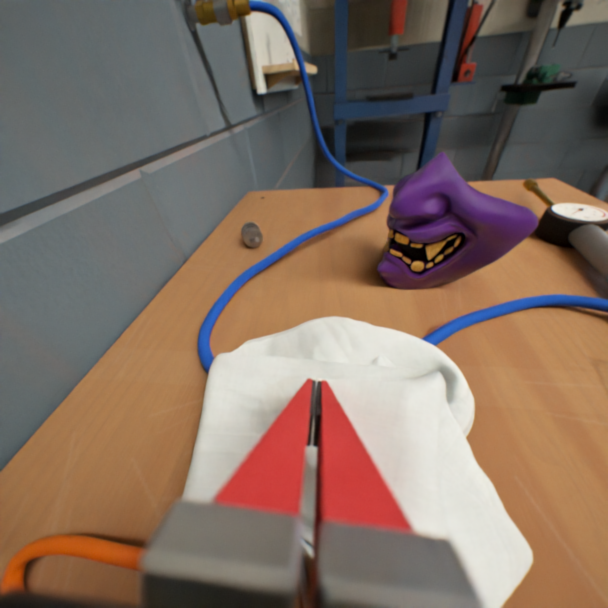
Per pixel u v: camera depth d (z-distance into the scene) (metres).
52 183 0.207
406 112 1.547
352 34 1.627
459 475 0.132
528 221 0.209
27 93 0.189
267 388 0.177
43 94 0.199
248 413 0.171
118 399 0.204
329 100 1.861
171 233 0.356
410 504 0.095
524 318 0.235
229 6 0.358
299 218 0.452
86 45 0.231
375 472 0.066
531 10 1.418
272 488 0.057
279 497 0.055
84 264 0.234
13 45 0.181
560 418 0.167
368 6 1.543
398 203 0.223
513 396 0.181
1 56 0.175
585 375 0.189
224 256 0.368
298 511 0.052
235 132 0.547
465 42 1.394
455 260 0.244
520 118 1.803
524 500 0.138
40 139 0.198
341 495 0.058
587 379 0.186
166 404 0.197
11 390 0.184
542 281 0.272
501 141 1.762
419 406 0.119
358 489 0.060
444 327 0.220
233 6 0.357
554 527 0.129
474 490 0.126
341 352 0.199
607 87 1.651
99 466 0.167
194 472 0.149
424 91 1.767
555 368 0.195
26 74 0.189
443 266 0.249
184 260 0.386
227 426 0.167
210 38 0.440
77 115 0.225
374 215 0.436
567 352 0.204
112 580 0.127
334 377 0.166
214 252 0.380
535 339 0.216
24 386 0.192
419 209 0.223
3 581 0.120
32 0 0.191
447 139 1.933
